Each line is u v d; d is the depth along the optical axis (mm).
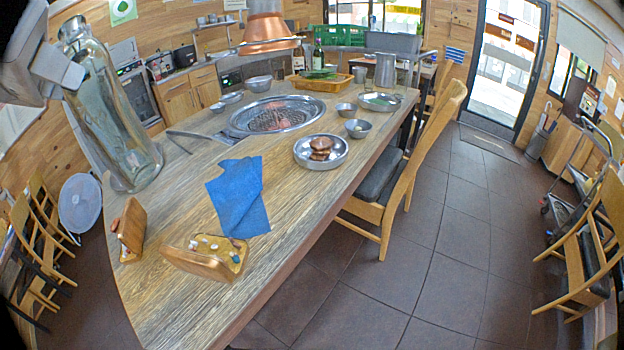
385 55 715
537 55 1064
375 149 421
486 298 671
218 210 294
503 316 561
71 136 801
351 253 979
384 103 631
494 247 892
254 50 409
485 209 1130
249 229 268
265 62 2162
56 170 672
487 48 1500
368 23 2167
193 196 320
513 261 784
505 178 1376
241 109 648
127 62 988
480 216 1089
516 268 743
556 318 369
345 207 861
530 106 1463
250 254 238
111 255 197
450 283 787
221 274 167
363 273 889
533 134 1497
